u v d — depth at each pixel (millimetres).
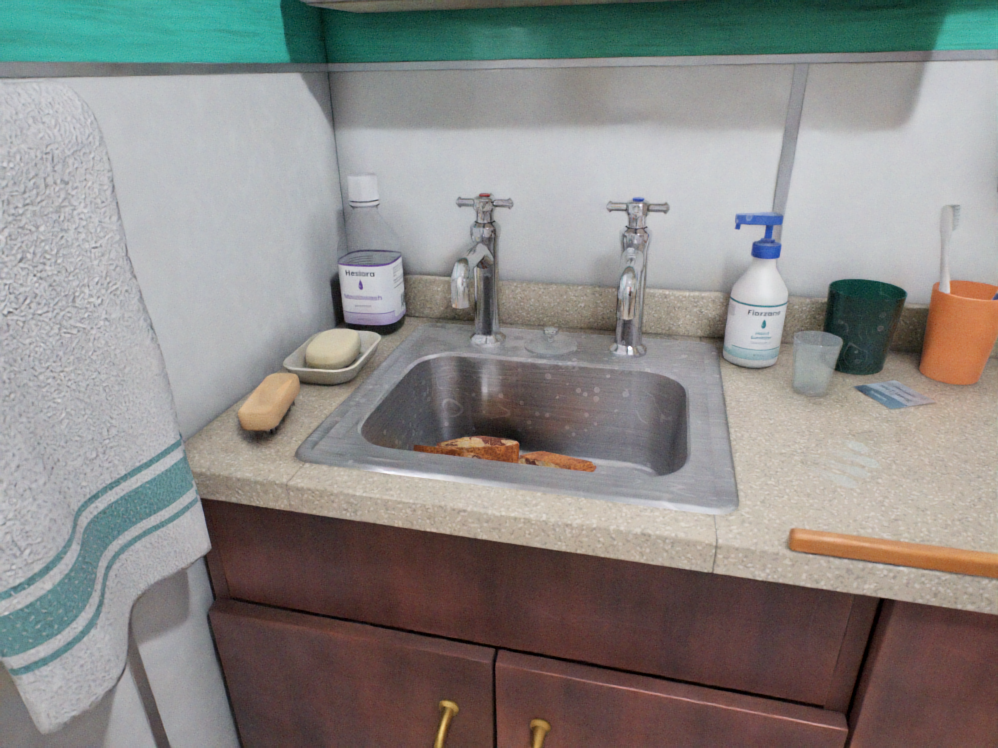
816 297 834
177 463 523
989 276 778
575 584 587
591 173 837
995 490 554
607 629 600
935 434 639
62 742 544
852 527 513
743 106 766
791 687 577
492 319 843
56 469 418
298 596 681
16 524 372
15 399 382
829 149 763
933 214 765
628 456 823
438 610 641
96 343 444
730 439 636
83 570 424
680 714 597
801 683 572
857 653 546
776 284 747
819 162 771
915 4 690
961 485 561
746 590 547
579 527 524
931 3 687
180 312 636
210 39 643
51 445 416
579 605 596
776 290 746
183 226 629
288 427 672
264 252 761
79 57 504
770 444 627
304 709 727
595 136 818
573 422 826
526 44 794
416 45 825
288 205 801
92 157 422
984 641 493
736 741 594
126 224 563
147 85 572
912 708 533
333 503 576
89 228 426
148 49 569
